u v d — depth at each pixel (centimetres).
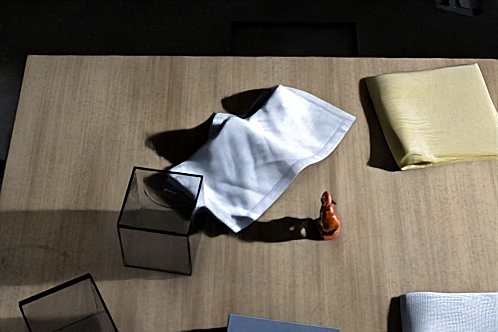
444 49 232.9
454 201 112.7
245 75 124.7
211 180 114.0
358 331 102.6
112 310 104.2
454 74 124.1
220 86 123.5
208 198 111.8
